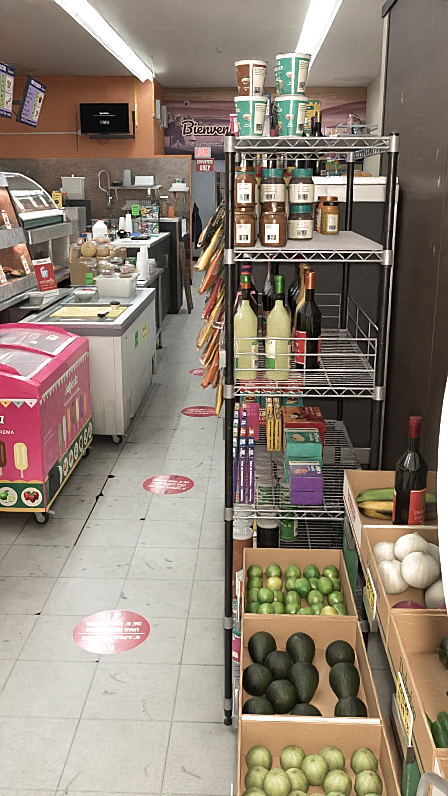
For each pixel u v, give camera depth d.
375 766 1.399
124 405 4.954
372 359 3.082
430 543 1.670
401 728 1.208
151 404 6.018
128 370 5.099
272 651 1.720
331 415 3.154
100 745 2.353
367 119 13.628
